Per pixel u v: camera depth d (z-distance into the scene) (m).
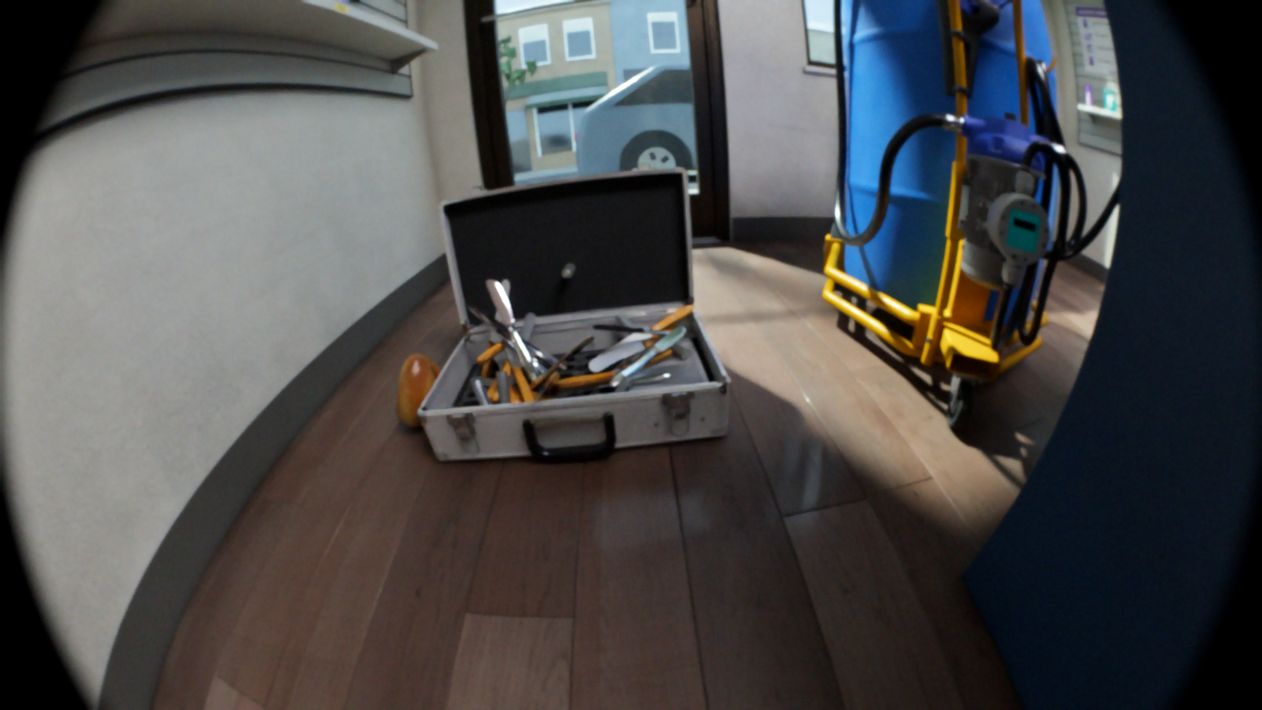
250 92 0.427
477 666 0.311
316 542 0.431
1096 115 0.818
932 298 0.625
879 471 0.492
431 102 1.256
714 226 1.629
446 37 1.124
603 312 0.764
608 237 0.726
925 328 0.603
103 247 0.166
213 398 0.436
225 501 0.424
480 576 0.411
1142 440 0.109
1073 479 0.182
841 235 0.710
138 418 0.256
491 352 0.666
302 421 0.685
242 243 0.507
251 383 0.541
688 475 0.537
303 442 0.640
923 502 0.428
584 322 0.758
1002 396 0.577
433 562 0.425
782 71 1.257
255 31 0.346
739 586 0.382
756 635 0.329
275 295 0.618
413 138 1.202
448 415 0.534
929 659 0.254
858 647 0.292
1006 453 0.457
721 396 0.552
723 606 0.364
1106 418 0.150
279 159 0.576
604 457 0.582
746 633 0.333
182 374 0.364
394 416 0.707
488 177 1.463
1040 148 0.259
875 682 0.254
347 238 0.879
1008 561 0.248
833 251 0.966
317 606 0.342
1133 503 0.109
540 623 0.360
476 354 0.775
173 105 0.236
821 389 0.676
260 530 0.431
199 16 0.169
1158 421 0.094
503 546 0.450
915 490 0.448
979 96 0.396
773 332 0.879
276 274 0.618
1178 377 0.075
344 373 0.860
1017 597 0.222
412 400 0.597
